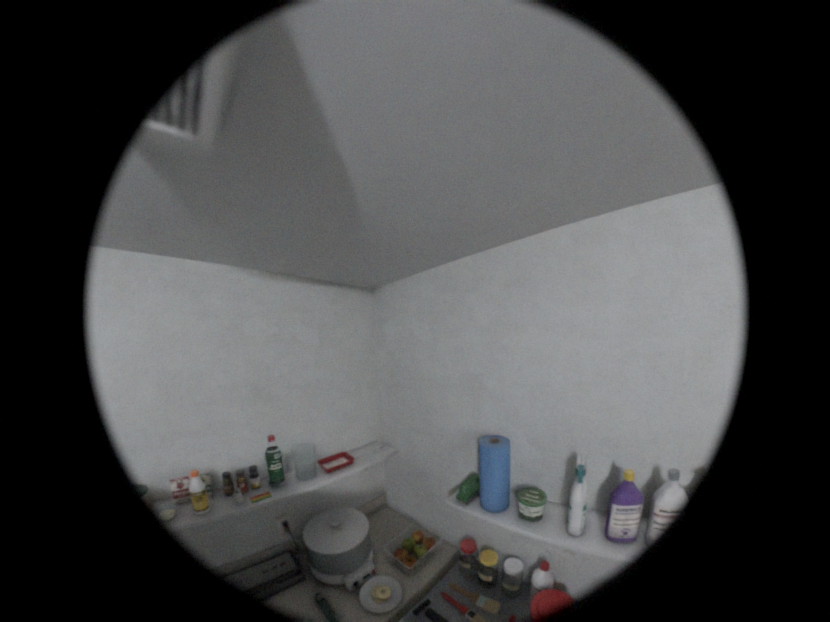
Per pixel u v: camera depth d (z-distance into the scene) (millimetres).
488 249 956
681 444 415
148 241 548
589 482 585
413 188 539
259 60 194
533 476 726
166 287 677
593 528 472
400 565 775
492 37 196
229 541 628
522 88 270
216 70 151
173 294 697
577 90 254
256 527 732
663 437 457
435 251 958
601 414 603
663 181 425
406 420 1233
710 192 386
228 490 648
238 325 890
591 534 453
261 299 985
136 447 494
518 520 599
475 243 891
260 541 720
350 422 1236
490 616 500
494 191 556
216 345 807
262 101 257
